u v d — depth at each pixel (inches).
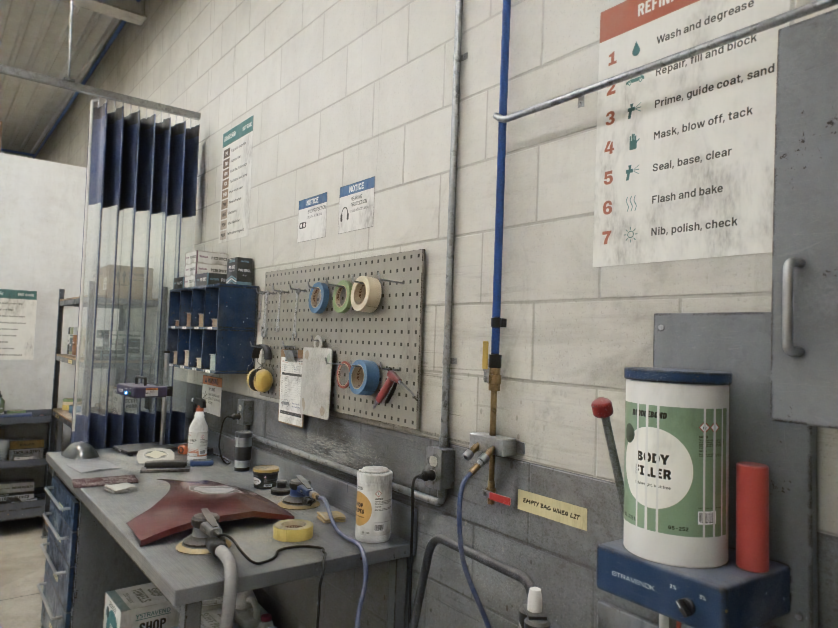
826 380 34.42
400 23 88.50
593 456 59.20
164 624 104.17
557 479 62.40
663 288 54.47
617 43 59.57
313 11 109.83
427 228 81.12
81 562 107.42
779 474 45.38
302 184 109.88
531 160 67.43
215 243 142.47
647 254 55.77
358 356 90.91
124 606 102.22
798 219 35.94
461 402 74.16
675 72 54.70
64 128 319.48
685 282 52.93
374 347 87.75
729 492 48.04
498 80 72.17
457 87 76.66
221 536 75.29
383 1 92.26
